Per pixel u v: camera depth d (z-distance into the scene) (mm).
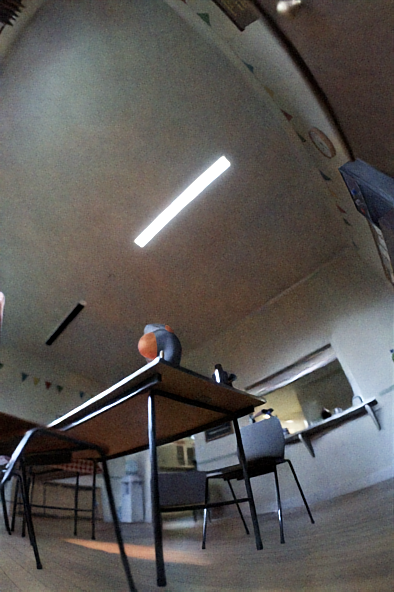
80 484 4066
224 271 3854
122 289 3909
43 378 4878
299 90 1354
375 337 2852
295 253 3717
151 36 1674
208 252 3576
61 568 599
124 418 1236
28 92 1857
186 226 3248
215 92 2118
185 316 4501
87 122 2202
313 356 3523
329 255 3797
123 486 4349
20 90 1822
